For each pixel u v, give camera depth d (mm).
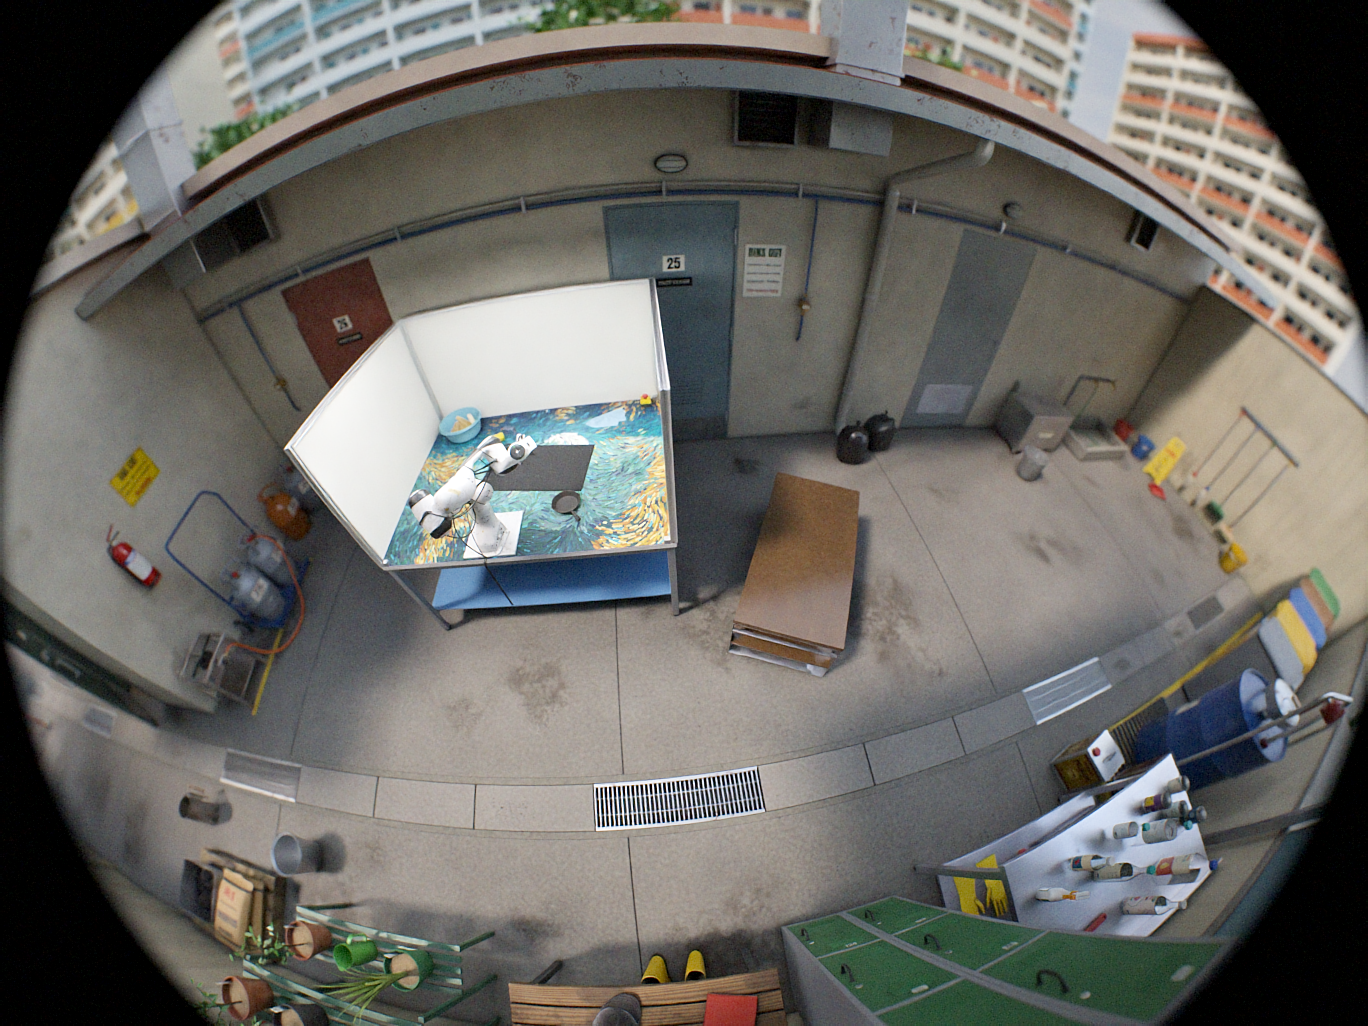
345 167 1590
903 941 916
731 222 2382
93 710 1472
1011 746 1940
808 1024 947
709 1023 914
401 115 1003
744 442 3781
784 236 2477
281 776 1716
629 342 2524
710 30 1310
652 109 1777
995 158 1956
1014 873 934
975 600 2641
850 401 3543
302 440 1375
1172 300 2689
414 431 2357
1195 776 1163
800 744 2091
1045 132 1701
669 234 2406
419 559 1961
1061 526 3082
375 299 2316
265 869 1293
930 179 2138
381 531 1963
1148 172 1580
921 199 2257
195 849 1186
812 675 2359
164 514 1691
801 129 1917
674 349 3083
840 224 2419
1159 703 1835
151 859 973
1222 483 2734
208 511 2128
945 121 1230
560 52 1330
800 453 3682
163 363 1593
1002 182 2090
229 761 1681
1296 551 1764
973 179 2103
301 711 2033
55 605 750
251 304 1987
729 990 1021
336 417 1605
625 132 1866
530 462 2436
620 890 1591
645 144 1938
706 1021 921
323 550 2965
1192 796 1350
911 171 1886
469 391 2606
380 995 1011
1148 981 214
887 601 2675
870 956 880
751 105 1757
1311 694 1011
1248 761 860
